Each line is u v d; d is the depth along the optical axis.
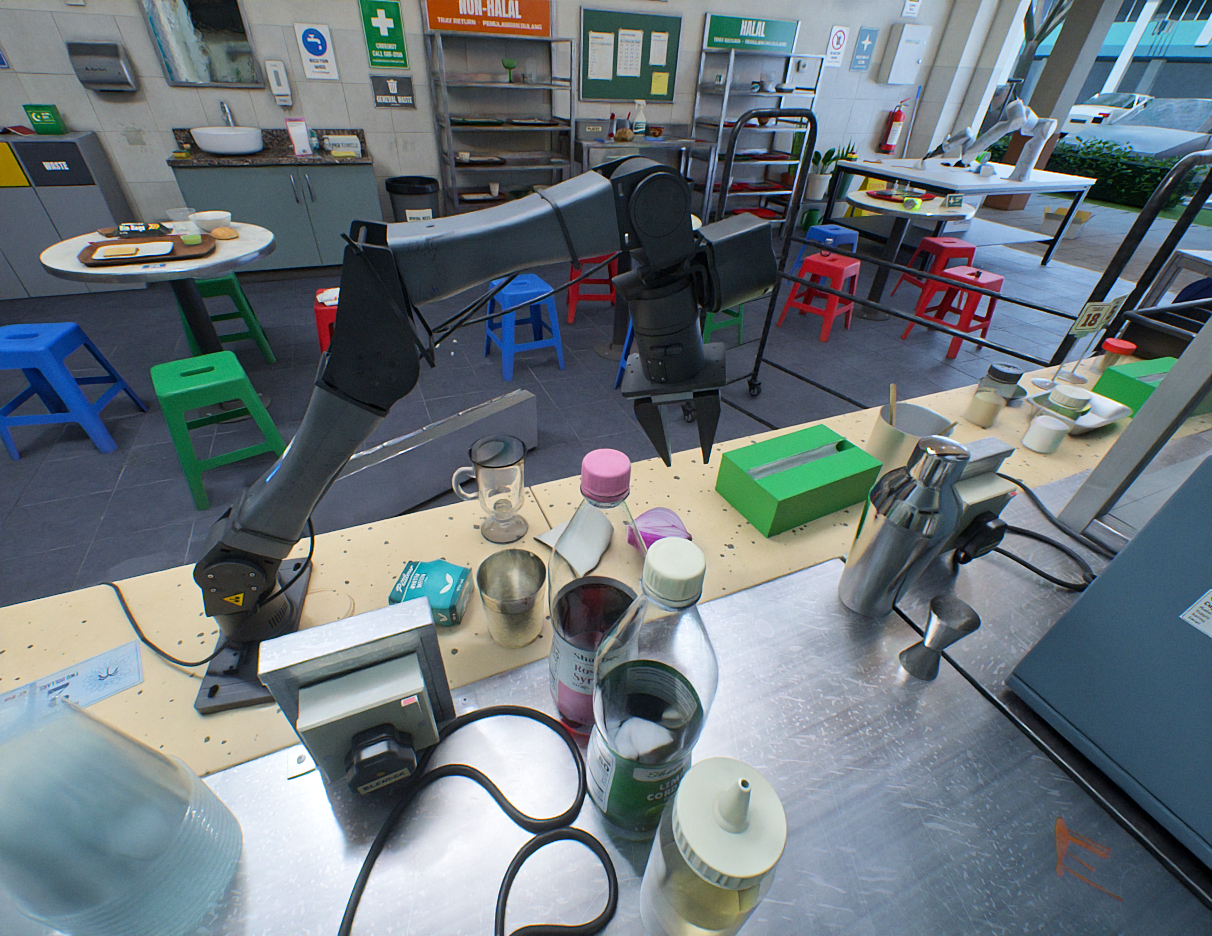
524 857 0.412
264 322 3.325
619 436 2.453
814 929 0.387
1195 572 0.385
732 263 0.465
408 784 0.445
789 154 5.146
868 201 3.373
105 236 2.105
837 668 0.558
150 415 2.442
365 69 3.798
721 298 0.477
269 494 0.465
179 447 1.833
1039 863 0.425
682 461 0.877
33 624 0.586
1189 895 0.412
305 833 0.422
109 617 0.597
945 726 0.513
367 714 0.390
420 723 0.422
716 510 0.782
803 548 0.726
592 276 4.301
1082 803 0.462
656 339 0.489
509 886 0.396
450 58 3.950
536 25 4.019
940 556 0.696
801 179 2.207
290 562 0.657
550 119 4.424
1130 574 0.420
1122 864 0.427
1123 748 0.451
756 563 0.701
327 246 3.904
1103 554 0.708
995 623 0.613
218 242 2.118
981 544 0.620
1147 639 0.419
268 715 0.516
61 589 1.650
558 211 0.393
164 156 3.646
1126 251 1.190
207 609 0.509
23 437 2.270
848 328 3.595
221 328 3.229
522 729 0.494
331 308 2.405
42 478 2.063
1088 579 0.593
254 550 0.491
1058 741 0.505
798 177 5.342
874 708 0.524
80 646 0.567
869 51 5.175
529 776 0.462
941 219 3.144
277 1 3.438
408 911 0.386
